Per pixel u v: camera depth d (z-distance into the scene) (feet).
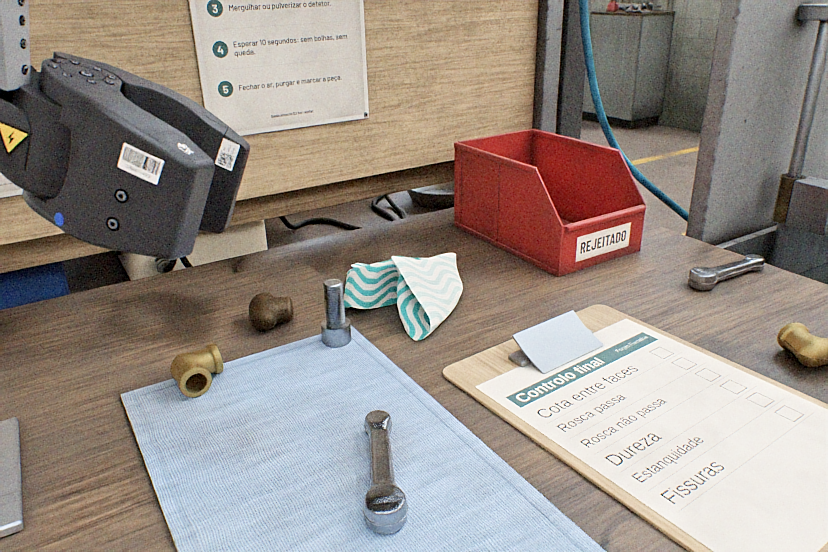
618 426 1.764
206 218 1.399
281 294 2.587
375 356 2.127
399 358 2.131
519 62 3.357
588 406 1.849
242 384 2.000
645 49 17.694
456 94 3.224
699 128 17.992
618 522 1.474
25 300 2.841
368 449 1.709
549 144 3.214
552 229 2.632
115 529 1.495
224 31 2.556
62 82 1.172
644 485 1.560
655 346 2.133
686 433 1.730
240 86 2.657
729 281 2.587
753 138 3.196
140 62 2.454
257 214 3.070
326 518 1.495
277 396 1.937
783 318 2.304
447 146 3.298
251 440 1.755
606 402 1.864
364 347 2.180
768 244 3.455
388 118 3.073
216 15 2.522
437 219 3.333
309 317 2.405
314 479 1.612
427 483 1.589
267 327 2.276
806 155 3.495
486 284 2.621
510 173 2.778
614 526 1.464
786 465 1.610
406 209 4.001
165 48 2.483
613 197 2.940
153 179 1.169
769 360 2.062
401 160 3.186
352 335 2.256
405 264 2.375
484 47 3.218
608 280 2.624
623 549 1.405
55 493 1.606
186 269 2.838
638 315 2.353
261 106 2.728
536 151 3.305
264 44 2.651
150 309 2.499
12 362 2.172
